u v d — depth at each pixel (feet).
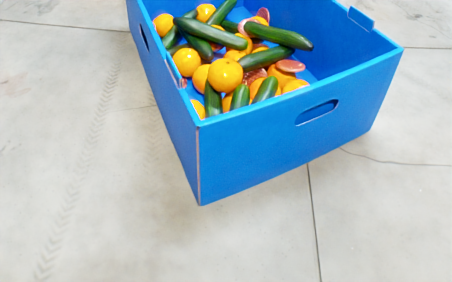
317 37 2.470
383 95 1.878
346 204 1.602
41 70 2.599
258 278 1.277
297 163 1.805
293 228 1.501
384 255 1.322
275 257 1.366
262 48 2.558
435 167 1.748
